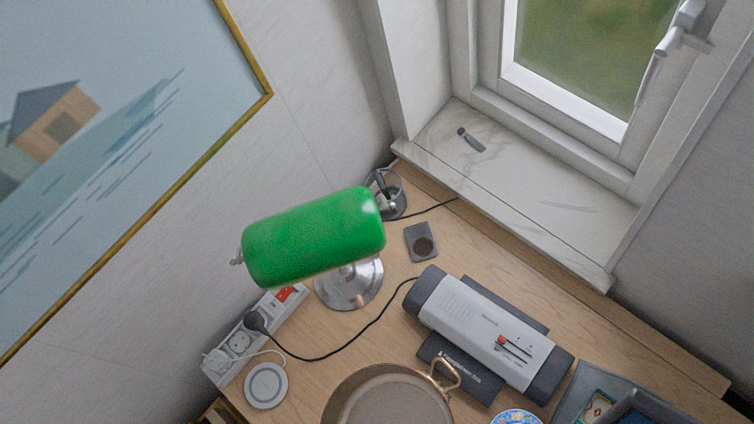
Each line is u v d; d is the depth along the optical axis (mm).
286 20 849
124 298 936
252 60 814
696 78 775
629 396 584
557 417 1060
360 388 1139
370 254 929
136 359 1064
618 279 1082
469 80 1203
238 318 1276
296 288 1216
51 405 952
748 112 561
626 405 593
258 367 1192
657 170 993
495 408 1086
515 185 1190
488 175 1210
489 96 1224
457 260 1216
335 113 1094
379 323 1192
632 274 1023
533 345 1056
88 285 855
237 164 958
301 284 1217
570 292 1147
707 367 1049
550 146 1182
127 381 1084
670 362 1064
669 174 718
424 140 1272
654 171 1001
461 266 1209
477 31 1093
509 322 1081
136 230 838
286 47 883
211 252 1048
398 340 1171
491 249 1212
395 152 1288
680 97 822
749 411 1107
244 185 1006
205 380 1329
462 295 1117
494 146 1235
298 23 872
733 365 1025
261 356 1210
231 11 761
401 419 1106
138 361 1073
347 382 1055
